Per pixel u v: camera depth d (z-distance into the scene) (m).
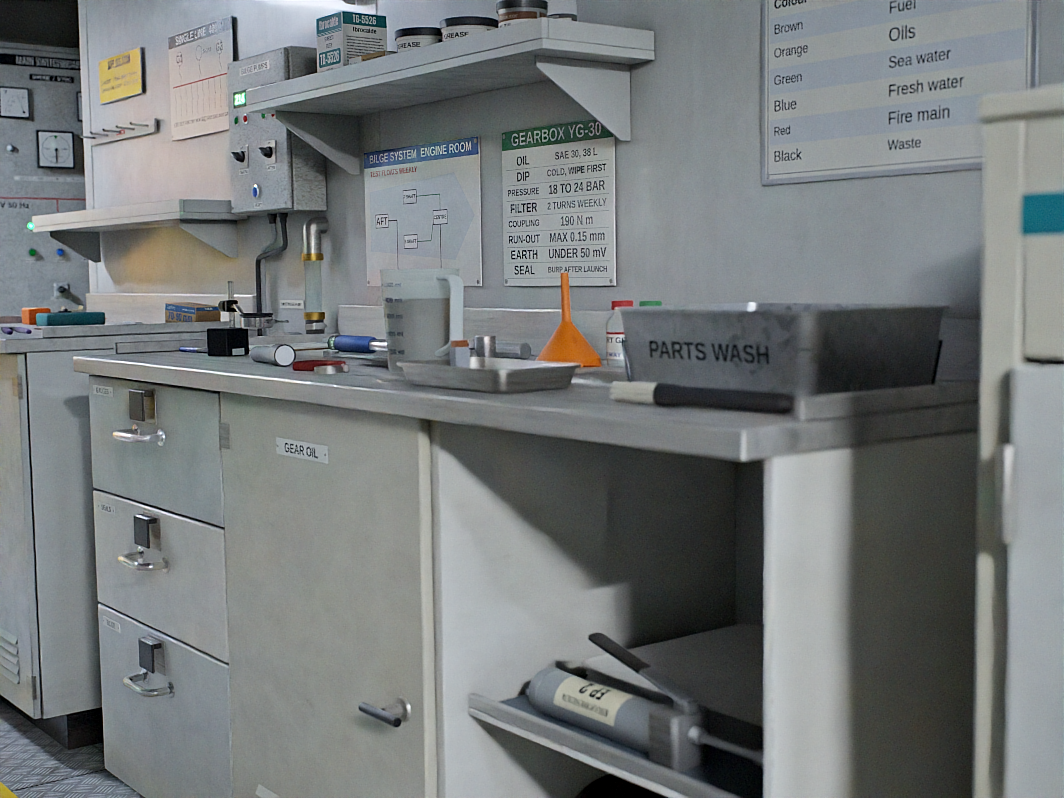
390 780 1.845
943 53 1.745
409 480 1.760
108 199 3.962
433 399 1.659
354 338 2.582
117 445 2.532
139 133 3.728
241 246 3.322
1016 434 1.026
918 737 1.459
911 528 1.429
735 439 1.271
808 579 1.337
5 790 2.817
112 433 2.547
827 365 1.467
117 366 2.440
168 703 2.423
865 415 1.370
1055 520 1.005
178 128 3.535
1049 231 1.008
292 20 3.056
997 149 1.038
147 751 2.514
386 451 1.799
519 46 2.067
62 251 5.113
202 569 2.274
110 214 3.491
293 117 2.769
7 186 4.988
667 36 2.137
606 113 2.179
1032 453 1.016
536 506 1.838
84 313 3.637
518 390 1.674
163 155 3.644
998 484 1.030
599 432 1.422
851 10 1.853
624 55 2.120
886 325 1.514
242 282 3.331
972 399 1.472
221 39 3.311
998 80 1.686
